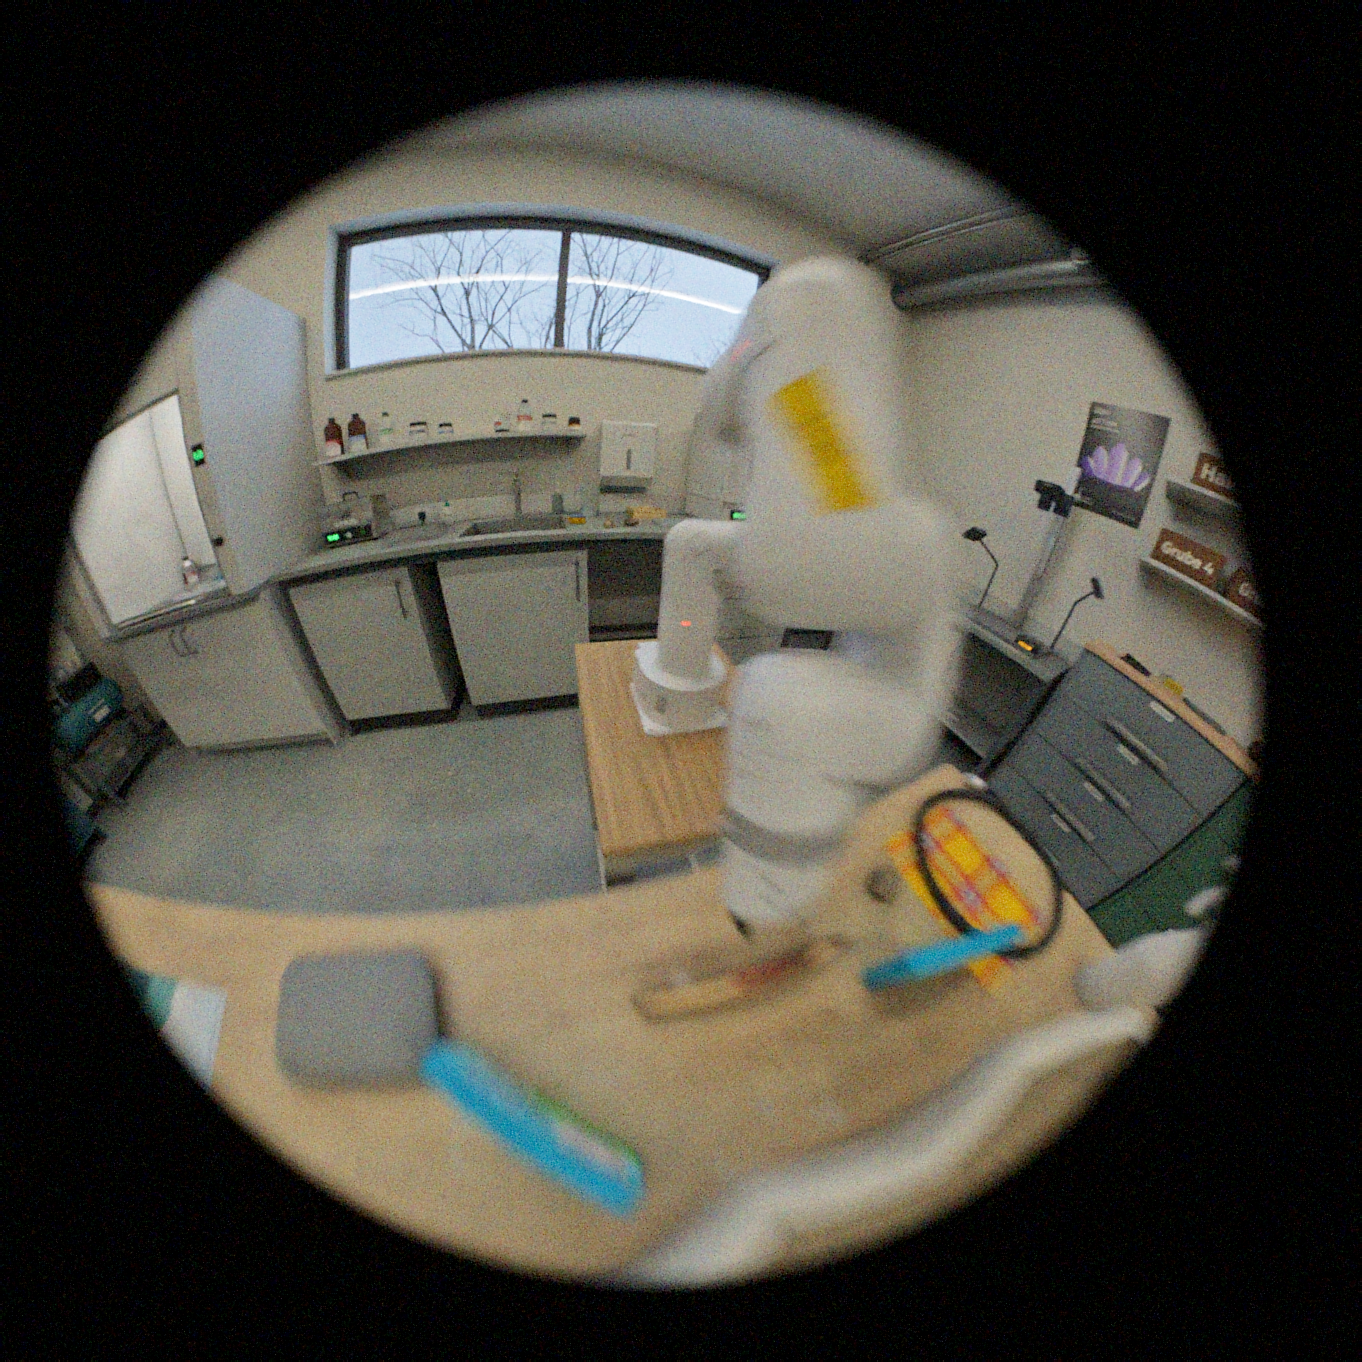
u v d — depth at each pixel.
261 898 0.641
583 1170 0.074
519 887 0.954
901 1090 0.128
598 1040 0.181
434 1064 0.108
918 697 0.145
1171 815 0.393
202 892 0.535
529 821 1.168
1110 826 0.622
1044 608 1.181
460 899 0.881
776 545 0.126
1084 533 0.881
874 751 0.142
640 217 0.794
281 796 0.993
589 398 1.358
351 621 1.077
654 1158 0.108
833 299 0.084
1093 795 0.710
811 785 0.139
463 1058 0.127
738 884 0.170
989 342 0.929
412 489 1.338
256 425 0.605
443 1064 0.109
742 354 0.139
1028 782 1.004
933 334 1.213
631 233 0.895
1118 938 0.463
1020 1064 0.065
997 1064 0.074
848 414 0.100
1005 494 1.242
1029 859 0.292
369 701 1.296
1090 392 0.581
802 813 0.143
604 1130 0.123
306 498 1.020
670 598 0.403
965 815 0.367
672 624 0.419
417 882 0.891
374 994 0.149
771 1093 0.147
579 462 1.545
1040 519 1.091
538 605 1.329
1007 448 1.133
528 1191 0.076
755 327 0.110
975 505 1.444
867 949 0.241
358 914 0.742
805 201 0.708
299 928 0.186
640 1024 0.195
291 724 1.136
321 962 0.154
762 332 0.108
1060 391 0.719
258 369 0.504
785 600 0.135
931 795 0.386
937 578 0.122
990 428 1.180
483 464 1.398
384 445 1.062
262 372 0.529
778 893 0.163
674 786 0.403
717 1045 0.182
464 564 1.134
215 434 0.439
